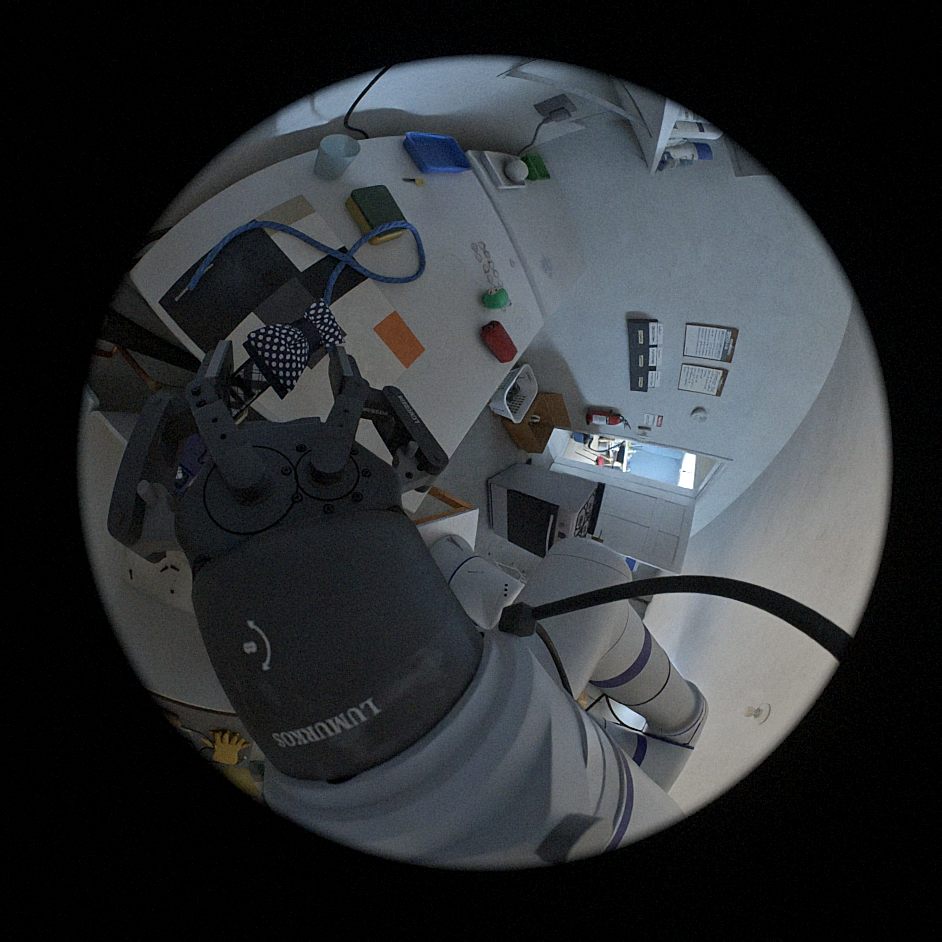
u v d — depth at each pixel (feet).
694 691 0.573
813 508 1.240
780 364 1.636
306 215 0.426
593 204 1.805
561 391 6.115
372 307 0.844
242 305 0.426
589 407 6.018
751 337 1.829
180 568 0.717
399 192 0.648
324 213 0.477
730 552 4.111
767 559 2.277
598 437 17.572
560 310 3.945
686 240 1.486
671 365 3.454
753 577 2.559
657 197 1.195
